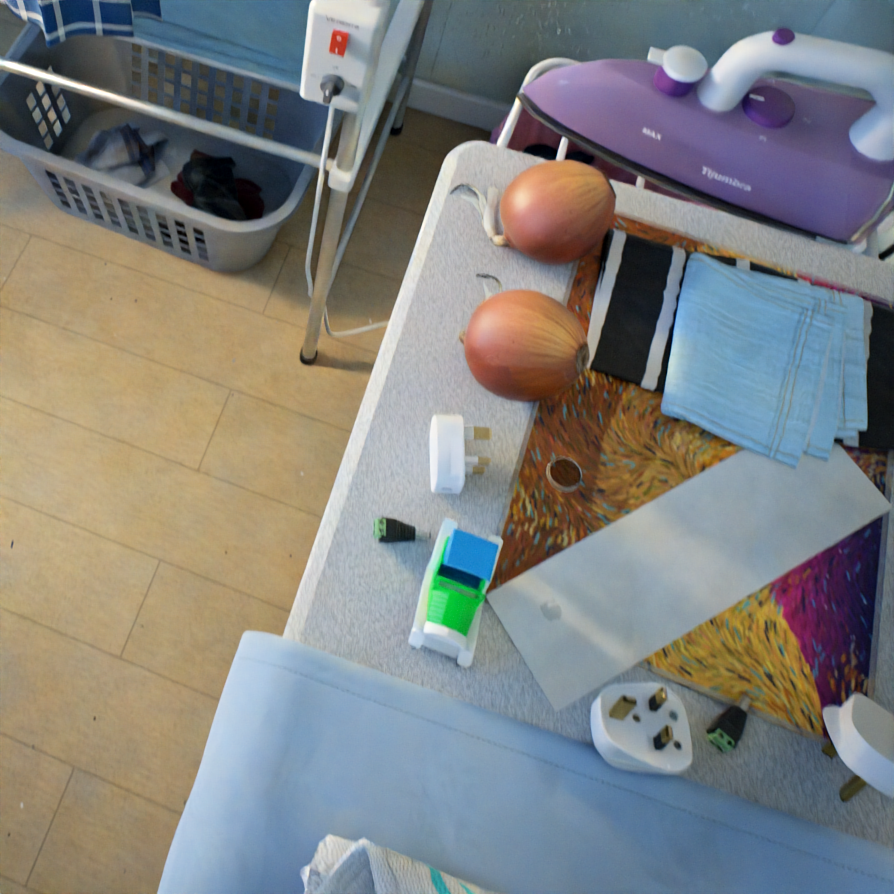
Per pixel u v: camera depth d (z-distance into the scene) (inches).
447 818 22.23
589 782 22.60
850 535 25.46
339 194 48.47
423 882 20.47
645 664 23.87
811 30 59.02
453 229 30.26
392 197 72.52
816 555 25.20
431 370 27.87
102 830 52.06
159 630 57.15
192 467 62.09
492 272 29.50
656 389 27.37
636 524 25.57
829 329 27.87
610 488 26.07
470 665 23.93
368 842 20.88
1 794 52.89
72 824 52.19
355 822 22.18
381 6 37.57
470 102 73.77
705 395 26.73
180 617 57.51
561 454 26.54
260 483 61.58
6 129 66.24
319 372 65.41
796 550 25.24
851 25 52.87
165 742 54.19
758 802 22.47
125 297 68.22
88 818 52.33
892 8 48.15
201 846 21.89
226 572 58.82
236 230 59.43
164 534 59.95
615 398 27.37
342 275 69.16
